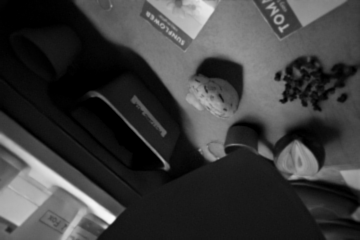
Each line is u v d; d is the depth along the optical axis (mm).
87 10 342
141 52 358
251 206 54
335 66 245
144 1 292
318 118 308
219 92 291
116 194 550
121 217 92
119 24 336
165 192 92
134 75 388
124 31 341
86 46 403
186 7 271
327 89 268
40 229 328
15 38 346
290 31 241
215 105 293
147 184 597
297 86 278
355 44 228
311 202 388
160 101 427
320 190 384
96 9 334
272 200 52
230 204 59
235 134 358
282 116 331
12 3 403
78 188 327
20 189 481
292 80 284
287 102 311
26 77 440
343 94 268
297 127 334
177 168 605
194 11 270
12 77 423
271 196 53
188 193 77
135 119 366
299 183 407
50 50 337
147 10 296
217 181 73
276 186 55
